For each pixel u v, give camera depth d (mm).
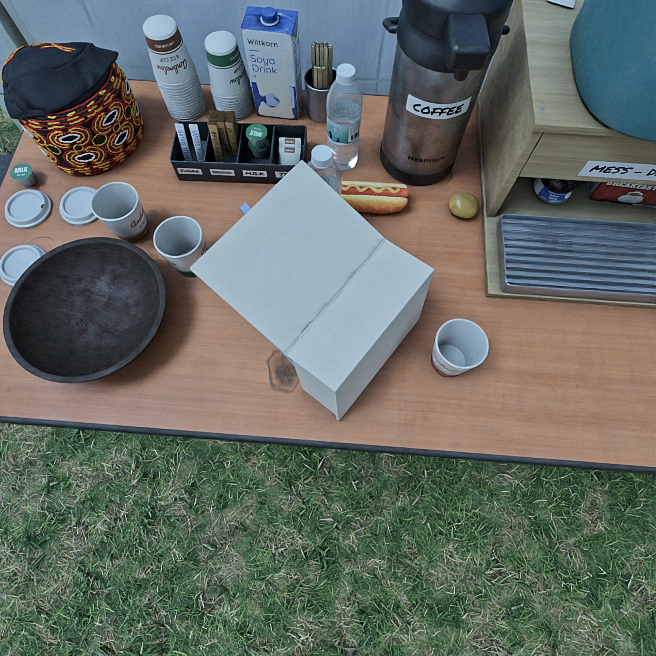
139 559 1337
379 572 1330
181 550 1347
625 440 743
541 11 750
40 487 1395
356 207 868
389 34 976
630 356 795
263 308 620
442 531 1371
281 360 786
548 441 741
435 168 879
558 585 1322
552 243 828
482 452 734
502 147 815
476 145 961
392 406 760
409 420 752
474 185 923
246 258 624
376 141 962
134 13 975
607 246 853
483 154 930
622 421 754
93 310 805
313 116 967
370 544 1357
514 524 1380
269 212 643
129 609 1292
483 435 744
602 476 1432
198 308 821
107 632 1271
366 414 755
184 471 1427
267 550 1338
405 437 742
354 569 1333
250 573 1327
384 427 747
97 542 1353
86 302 810
